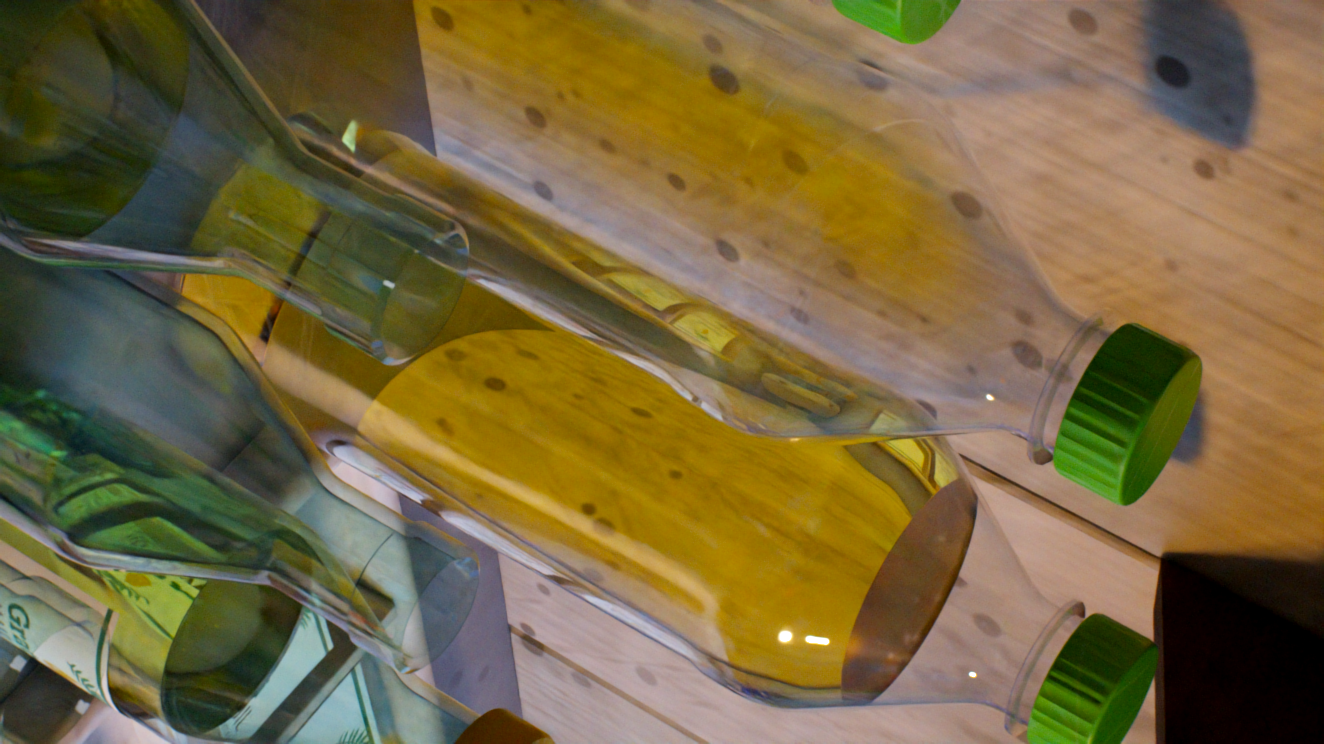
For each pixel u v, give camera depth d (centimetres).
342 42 82.7
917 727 96.4
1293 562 77.7
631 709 108.8
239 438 87.5
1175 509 79.3
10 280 74.5
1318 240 68.6
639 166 83.8
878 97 75.0
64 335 77.6
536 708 113.9
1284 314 71.1
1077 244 74.2
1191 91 67.8
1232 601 80.0
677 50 78.9
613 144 83.9
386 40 84.6
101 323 78.8
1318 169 67.0
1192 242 71.4
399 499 97.9
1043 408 79.9
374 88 85.2
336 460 88.1
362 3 82.7
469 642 107.6
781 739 102.9
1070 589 85.2
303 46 81.1
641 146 83.1
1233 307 72.1
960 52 71.9
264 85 80.4
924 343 81.2
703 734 106.4
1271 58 65.5
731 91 78.7
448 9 84.3
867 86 75.0
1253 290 71.2
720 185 82.0
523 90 84.8
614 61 81.0
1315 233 68.5
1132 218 72.2
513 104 85.6
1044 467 81.7
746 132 79.5
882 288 80.6
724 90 78.8
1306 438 73.8
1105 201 72.3
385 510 92.3
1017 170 73.6
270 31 79.5
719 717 104.6
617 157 84.2
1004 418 81.3
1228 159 68.6
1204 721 77.7
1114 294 74.6
